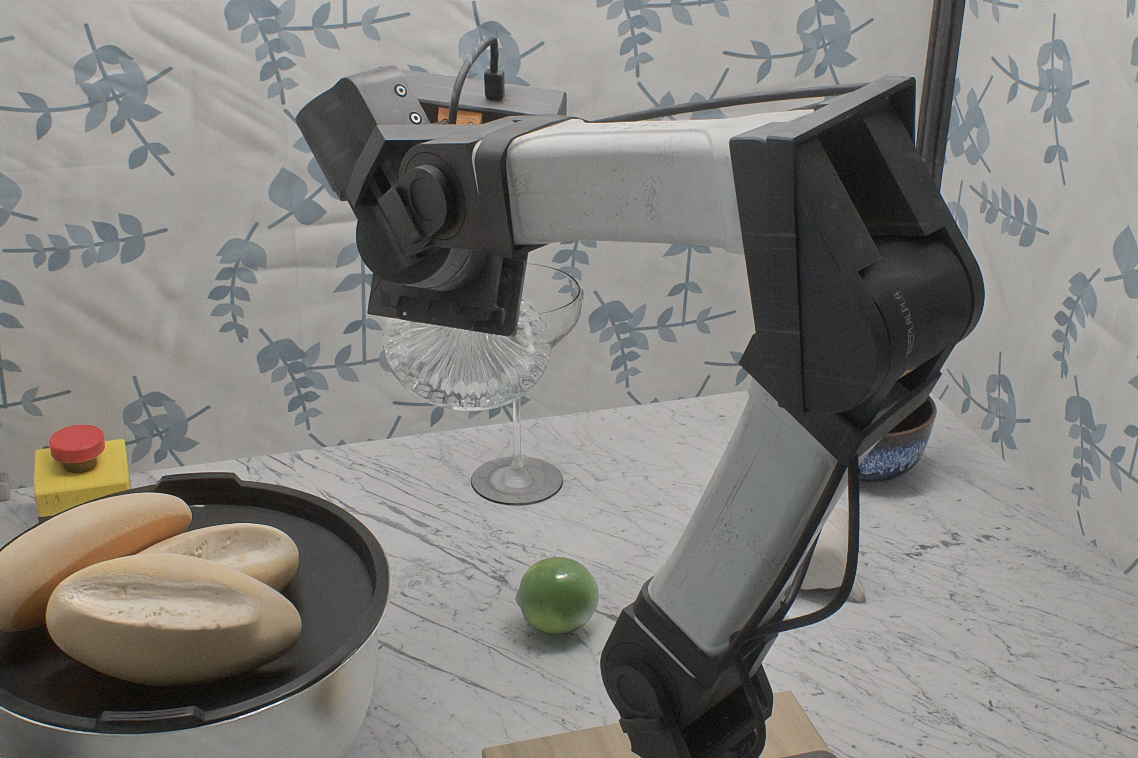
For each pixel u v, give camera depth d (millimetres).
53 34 1113
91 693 852
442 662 1069
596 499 1259
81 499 1170
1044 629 1111
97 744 814
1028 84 1217
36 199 1162
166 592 846
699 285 1363
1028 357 1265
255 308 1252
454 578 1158
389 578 923
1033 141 1220
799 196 642
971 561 1186
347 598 929
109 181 1172
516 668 1064
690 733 863
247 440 1304
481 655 1077
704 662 797
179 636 833
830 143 700
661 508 1248
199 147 1180
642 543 1203
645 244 1329
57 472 1184
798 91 741
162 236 1203
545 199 776
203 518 1004
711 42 1262
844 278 641
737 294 1379
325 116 878
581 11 1218
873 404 672
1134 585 1161
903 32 1309
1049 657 1083
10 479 1258
